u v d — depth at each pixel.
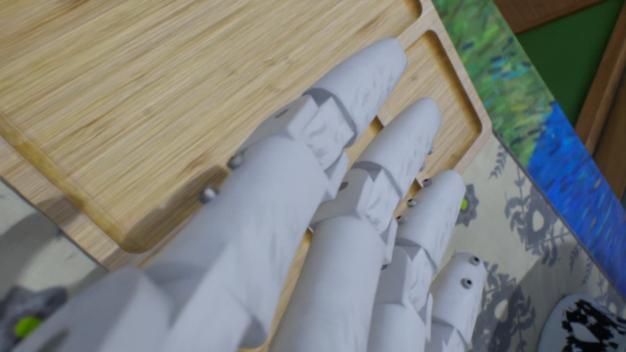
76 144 0.141
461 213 0.267
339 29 0.202
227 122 0.171
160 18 0.156
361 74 0.066
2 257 0.135
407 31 0.218
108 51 0.146
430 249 0.077
